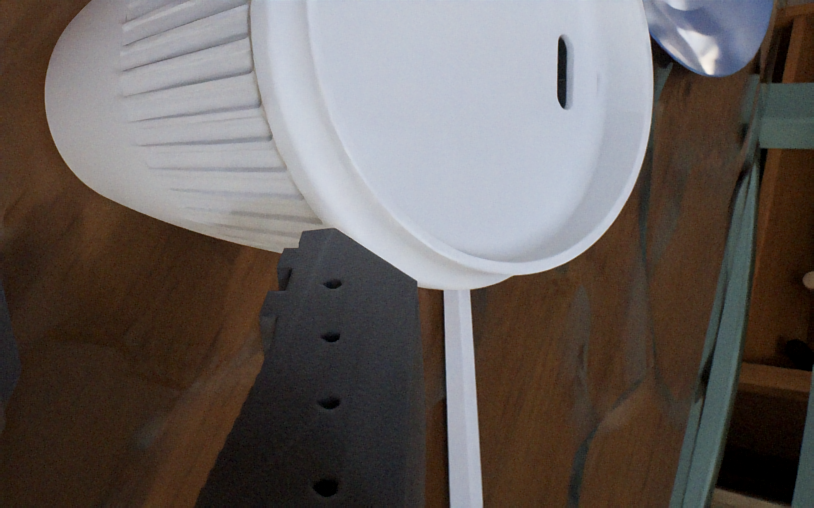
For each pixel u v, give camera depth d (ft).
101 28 0.644
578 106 0.584
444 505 0.998
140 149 0.589
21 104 0.767
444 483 1.004
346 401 0.250
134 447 0.776
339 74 0.451
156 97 0.549
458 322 1.027
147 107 0.565
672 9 1.499
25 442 0.717
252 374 0.867
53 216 0.767
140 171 0.608
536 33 0.569
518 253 0.505
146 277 0.813
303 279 0.320
